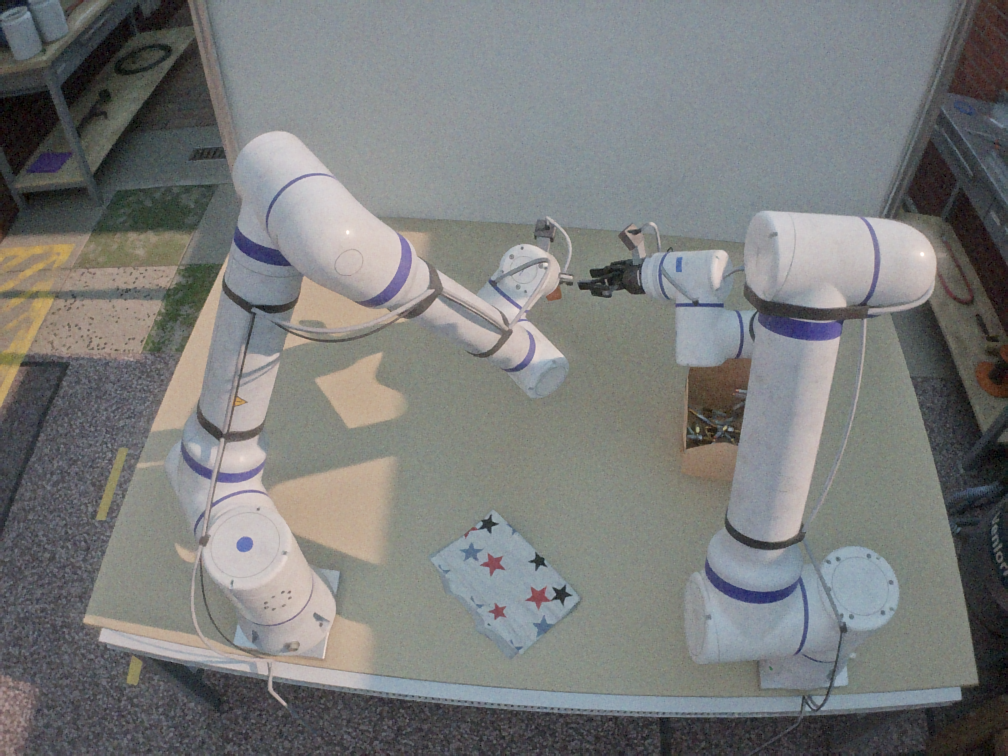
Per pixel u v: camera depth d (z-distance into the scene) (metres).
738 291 1.965
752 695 1.303
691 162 1.890
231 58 1.707
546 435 1.664
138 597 1.386
